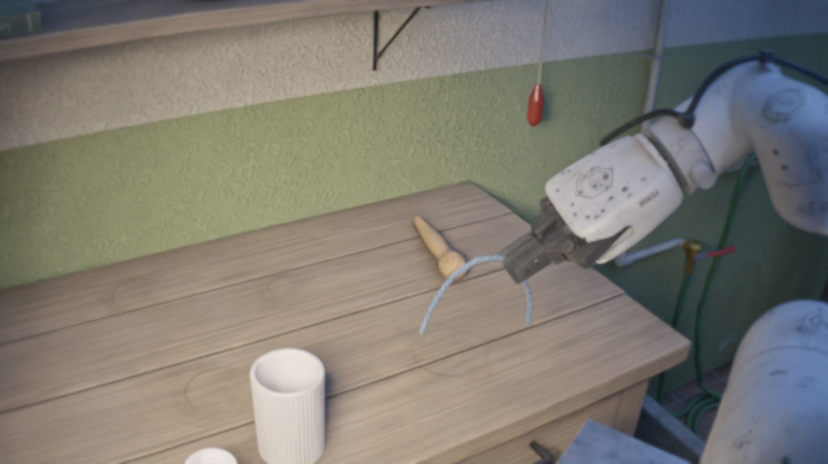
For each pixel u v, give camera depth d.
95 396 0.851
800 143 0.572
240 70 1.083
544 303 1.053
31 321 0.965
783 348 0.449
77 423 0.810
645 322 1.019
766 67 0.647
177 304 1.017
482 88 1.320
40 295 1.018
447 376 0.912
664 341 0.983
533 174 1.480
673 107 1.608
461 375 0.914
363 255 1.146
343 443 0.809
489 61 1.301
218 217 1.175
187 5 0.864
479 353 0.952
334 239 1.183
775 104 0.592
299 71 1.131
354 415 0.848
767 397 0.412
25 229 1.021
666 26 1.440
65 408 0.829
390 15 1.164
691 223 1.845
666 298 1.941
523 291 1.077
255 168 1.169
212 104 1.085
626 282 1.811
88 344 0.932
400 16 1.174
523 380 0.909
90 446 0.782
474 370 0.923
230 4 0.869
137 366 0.902
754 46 1.664
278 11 0.880
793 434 0.387
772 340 0.463
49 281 1.049
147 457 0.774
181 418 0.829
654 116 0.694
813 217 0.632
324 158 1.224
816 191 0.608
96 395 0.852
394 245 1.174
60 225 1.047
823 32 1.793
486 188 1.434
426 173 1.344
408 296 1.060
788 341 0.453
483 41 1.275
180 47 1.022
